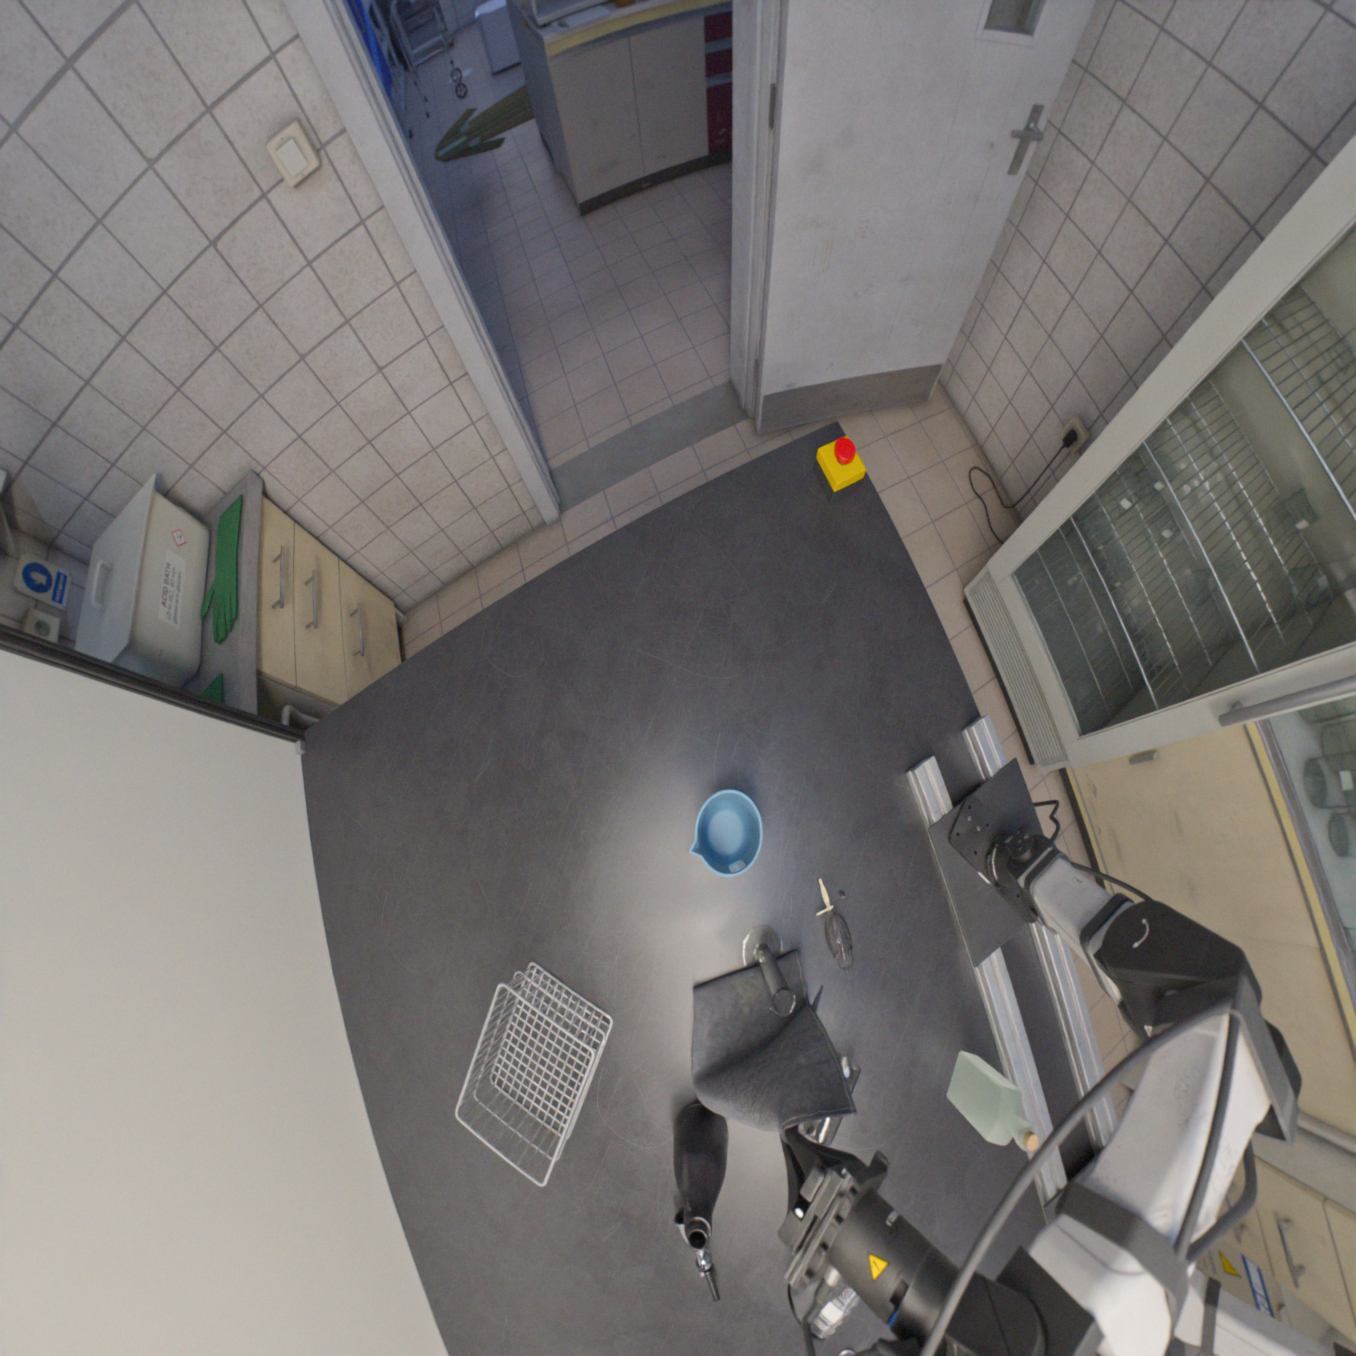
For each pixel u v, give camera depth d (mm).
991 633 1401
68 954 277
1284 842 574
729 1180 556
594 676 763
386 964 681
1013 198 991
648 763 721
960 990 583
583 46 1582
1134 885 1060
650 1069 611
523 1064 624
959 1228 485
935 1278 185
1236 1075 134
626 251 2209
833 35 669
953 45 668
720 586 776
